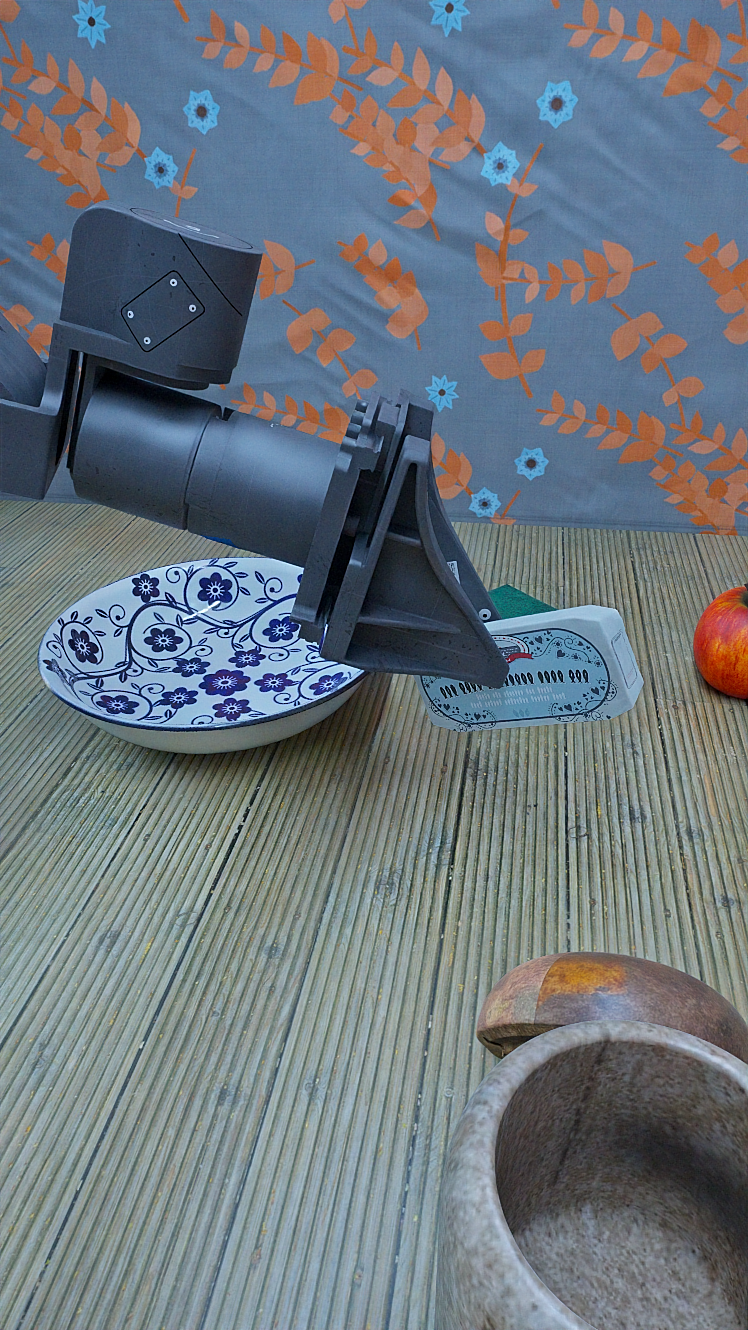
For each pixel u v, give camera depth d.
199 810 0.484
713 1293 0.269
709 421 0.739
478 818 0.474
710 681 0.562
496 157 0.671
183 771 0.513
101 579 0.730
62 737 0.543
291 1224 0.302
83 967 0.395
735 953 0.396
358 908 0.422
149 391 0.382
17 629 0.660
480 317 0.729
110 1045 0.362
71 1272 0.291
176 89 0.684
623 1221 0.287
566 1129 0.266
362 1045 0.360
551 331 0.725
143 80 0.685
